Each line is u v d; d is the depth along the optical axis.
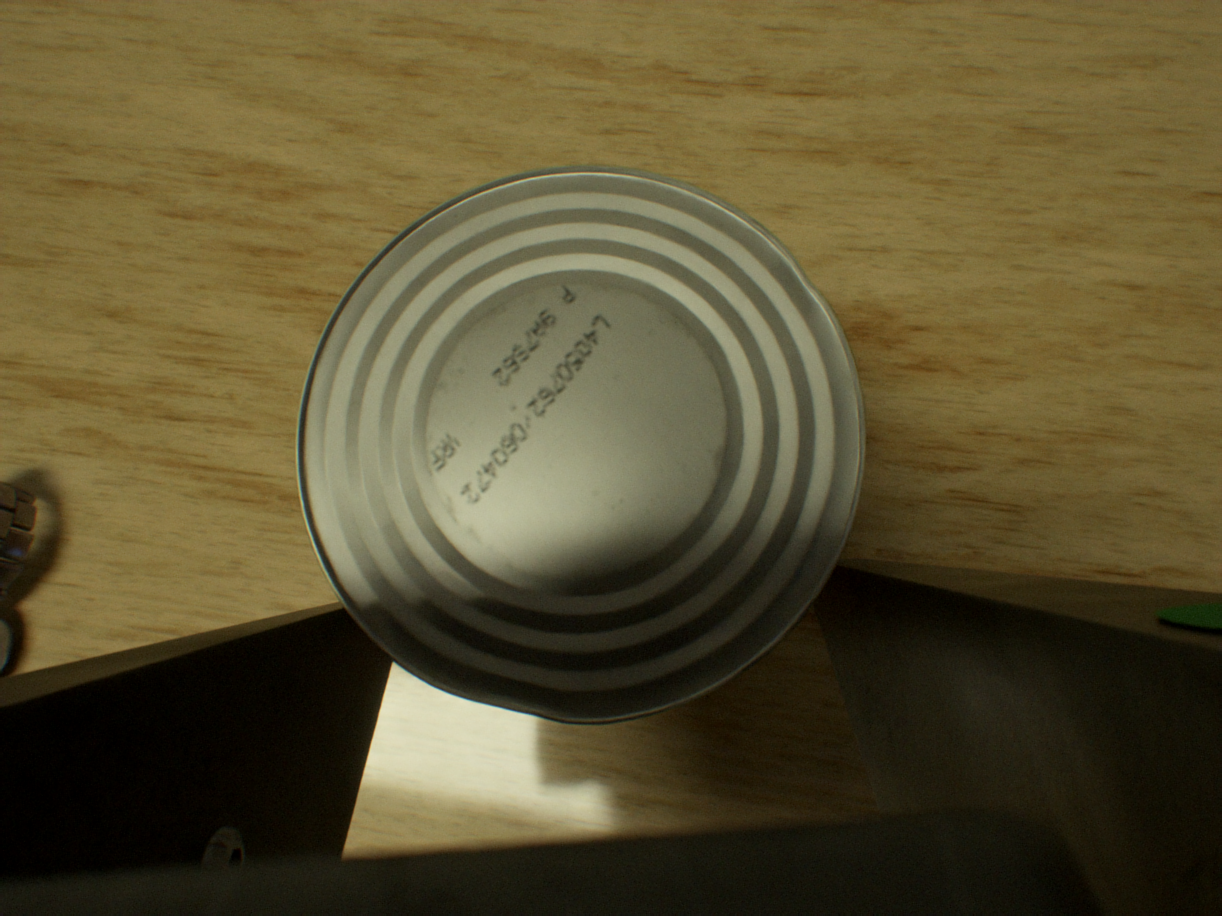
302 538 0.200
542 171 0.105
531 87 0.223
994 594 0.061
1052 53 0.215
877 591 0.086
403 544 0.096
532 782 0.185
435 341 0.102
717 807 0.181
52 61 0.234
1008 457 0.193
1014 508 0.191
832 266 0.206
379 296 0.103
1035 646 0.052
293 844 0.083
